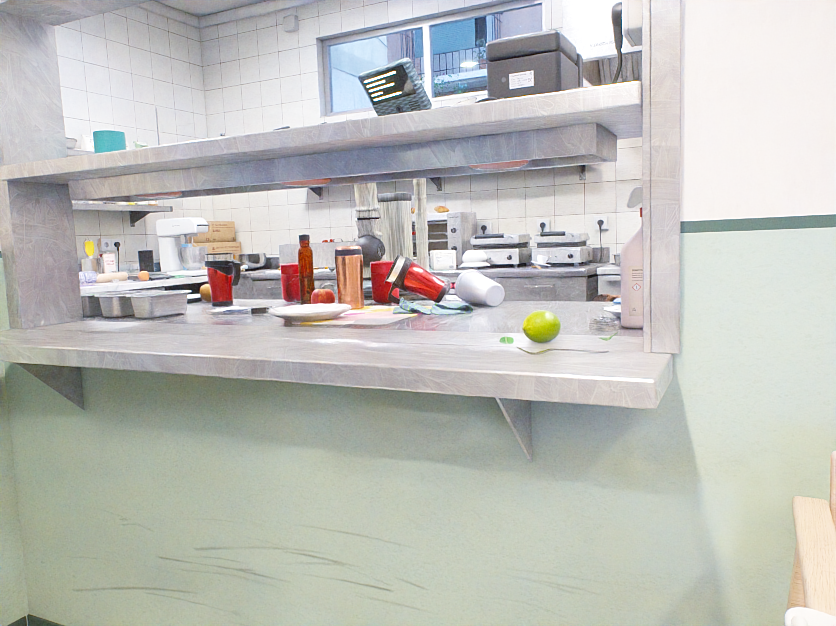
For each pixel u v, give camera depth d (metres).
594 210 4.389
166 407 1.539
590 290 4.073
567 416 1.120
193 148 1.377
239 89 5.559
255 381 1.413
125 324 1.731
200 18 5.655
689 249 1.007
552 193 4.499
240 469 1.460
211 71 5.667
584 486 1.120
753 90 0.947
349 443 1.323
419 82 2.247
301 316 1.569
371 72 2.328
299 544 1.409
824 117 0.914
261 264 5.432
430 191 4.895
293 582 1.428
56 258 1.801
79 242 4.688
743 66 0.949
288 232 5.502
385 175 1.522
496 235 4.164
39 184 1.757
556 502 1.145
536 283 3.907
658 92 0.991
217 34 5.594
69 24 4.611
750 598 1.025
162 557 1.601
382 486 1.300
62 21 1.756
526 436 1.124
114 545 1.674
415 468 1.262
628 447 1.080
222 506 1.496
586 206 4.409
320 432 1.352
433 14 4.756
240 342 1.330
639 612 1.103
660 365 0.943
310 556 1.400
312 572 1.402
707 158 0.982
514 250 4.191
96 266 4.622
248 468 1.449
